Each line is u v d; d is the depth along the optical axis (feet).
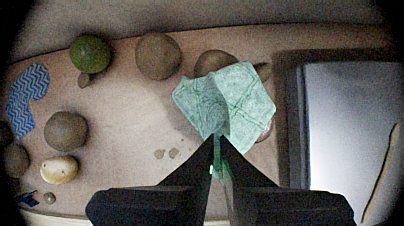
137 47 0.934
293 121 1.010
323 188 0.888
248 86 0.787
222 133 0.371
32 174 1.236
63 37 1.022
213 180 1.164
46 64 1.189
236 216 0.251
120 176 1.194
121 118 1.176
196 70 0.963
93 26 0.954
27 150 1.229
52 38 1.004
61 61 1.181
